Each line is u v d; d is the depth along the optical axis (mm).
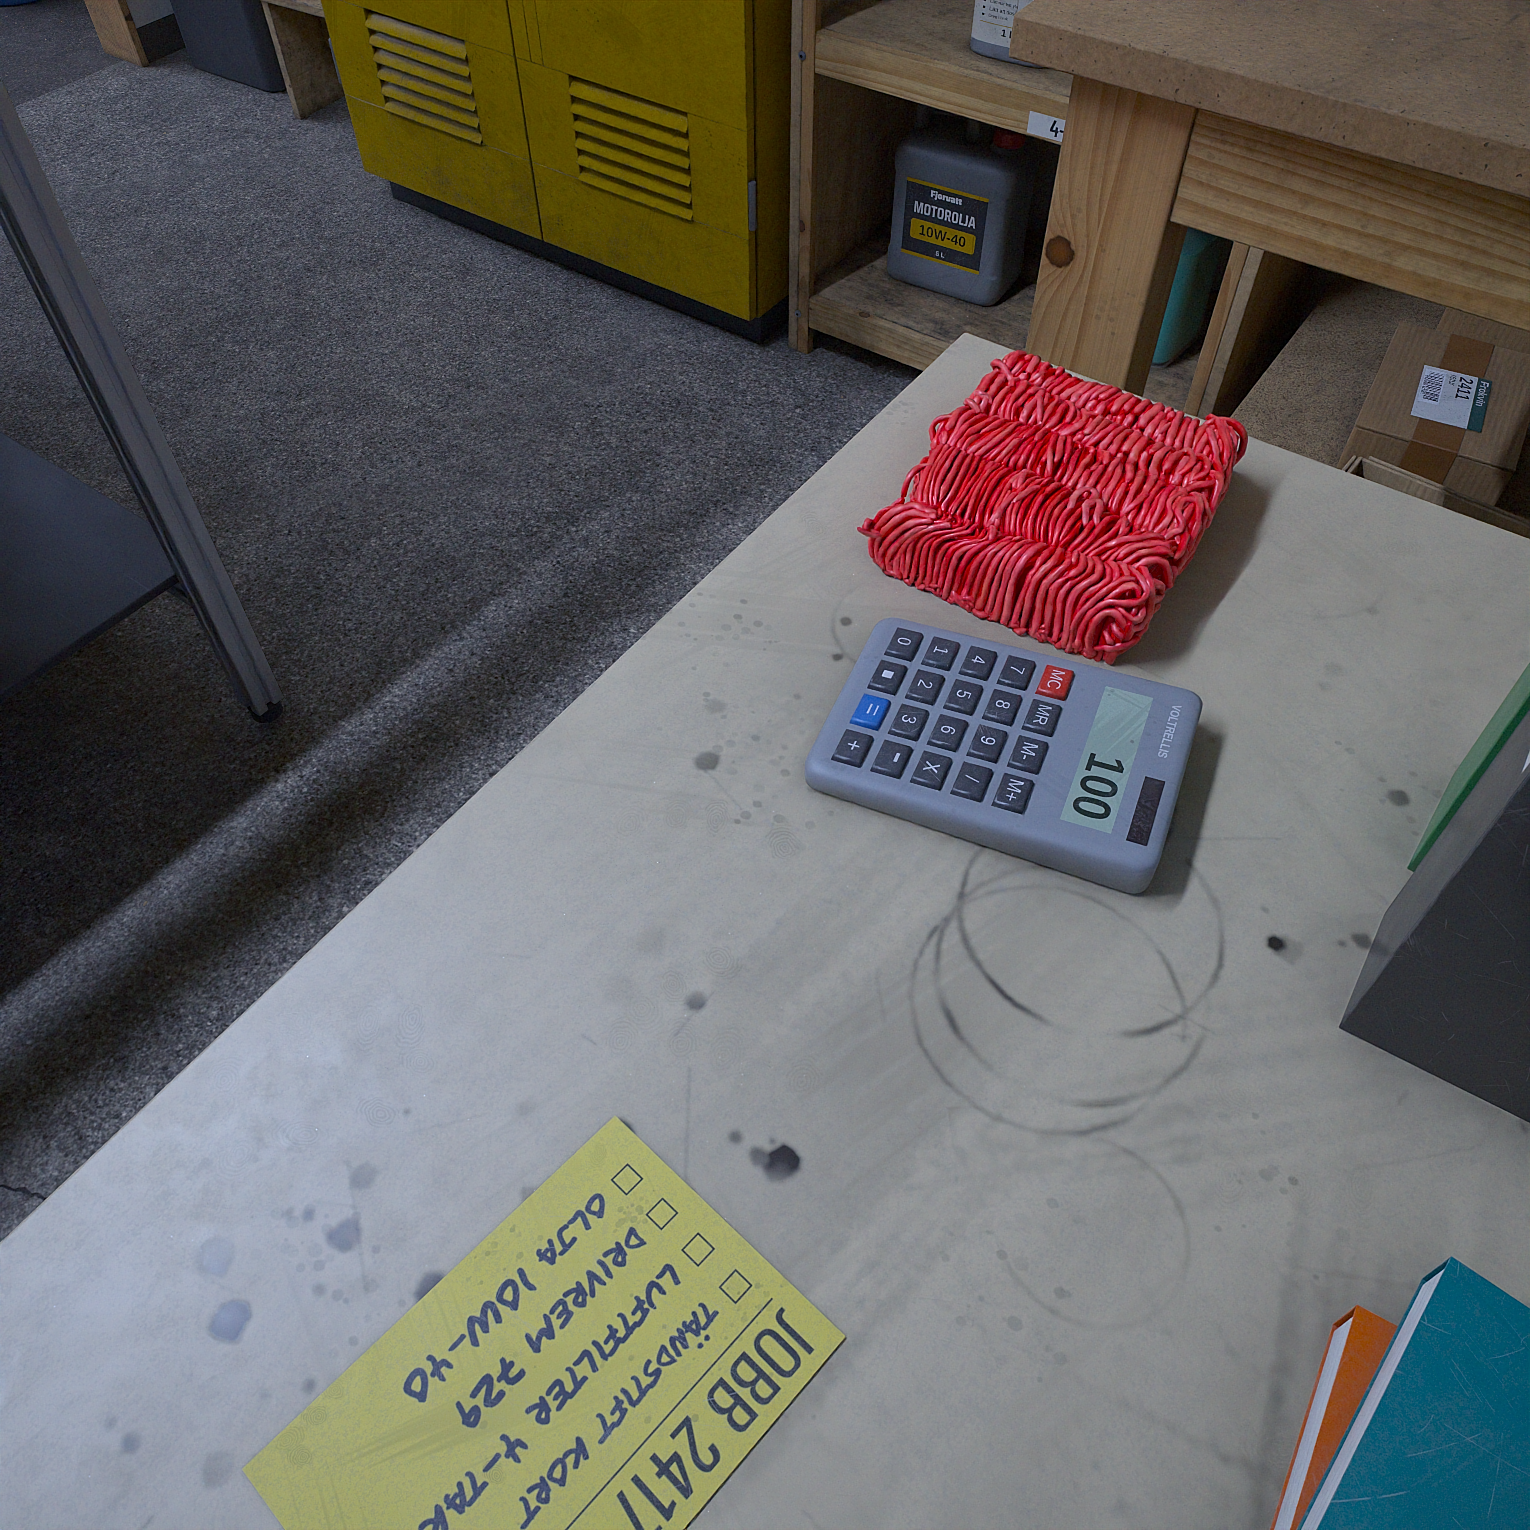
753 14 1636
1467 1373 344
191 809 1458
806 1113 436
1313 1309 394
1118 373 774
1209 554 613
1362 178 625
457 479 1829
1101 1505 361
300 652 1614
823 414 1920
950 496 590
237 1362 387
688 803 520
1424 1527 321
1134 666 566
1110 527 580
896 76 1618
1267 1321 392
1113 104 670
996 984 466
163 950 1340
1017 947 476
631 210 1955
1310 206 647
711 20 1653
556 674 1586
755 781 527
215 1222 414
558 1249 406
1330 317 1619
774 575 605
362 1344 390
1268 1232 409
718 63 1689
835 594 597
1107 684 536
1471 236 613
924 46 1613
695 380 1977
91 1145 1207
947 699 532
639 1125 433
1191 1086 441
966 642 557
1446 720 545
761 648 575
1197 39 628
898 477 651
